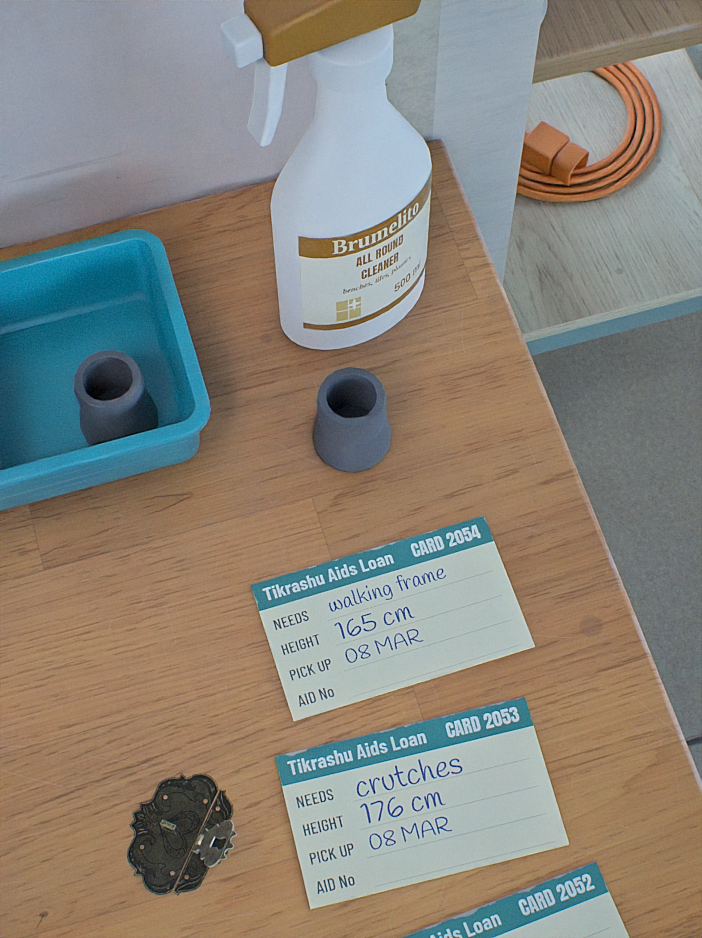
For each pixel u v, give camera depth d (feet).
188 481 2.762
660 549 5.338
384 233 2.589
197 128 2.872
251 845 2.486
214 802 2.514
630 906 2.441
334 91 2.296
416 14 2.773
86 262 2.801
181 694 2.594
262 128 2.308
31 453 2.773
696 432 5.530
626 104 5.436
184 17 2.611
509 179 3.314
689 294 5.154
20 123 2.719
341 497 2.748
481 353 2.872
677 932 2.424
